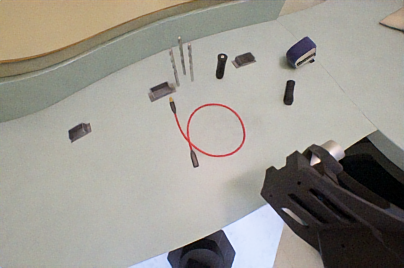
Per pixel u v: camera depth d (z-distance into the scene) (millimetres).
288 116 335
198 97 351
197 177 299
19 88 287
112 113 343
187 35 382
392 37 413
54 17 218
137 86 364
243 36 414
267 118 334
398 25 415
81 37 255
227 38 411
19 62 266
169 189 293
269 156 309
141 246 259
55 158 311
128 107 347
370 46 407
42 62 278
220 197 288
